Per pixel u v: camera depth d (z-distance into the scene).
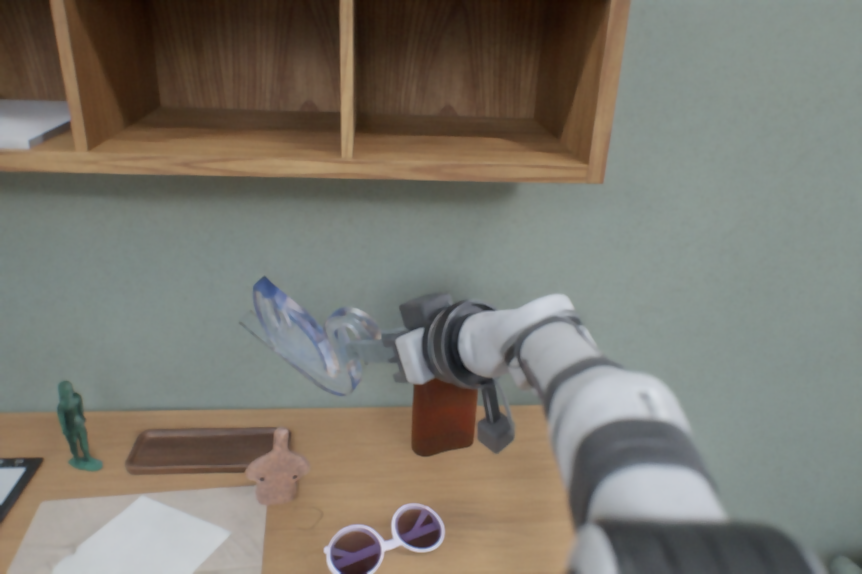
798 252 1.043
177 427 0.987
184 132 0.731
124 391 1.030
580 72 0.710
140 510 0.830
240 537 0.800
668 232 1.008
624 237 1.005
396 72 0.869
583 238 0.999
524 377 0.449
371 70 0.866
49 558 0.757
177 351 1.011
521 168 0.678
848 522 1.293
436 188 0.947
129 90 0.745
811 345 1.117
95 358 1.003
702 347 1.098
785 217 1.017
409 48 0.859
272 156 0.655
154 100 0.832
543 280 1.021
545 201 0.970
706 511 0.213
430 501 0.872
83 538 0.787
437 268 0.996
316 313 1.007
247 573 0.753
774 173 0.986
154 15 0.816
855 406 1.178
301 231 0.953
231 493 0.867
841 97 0.949
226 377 1.037
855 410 1.182
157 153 0.644
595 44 0.664
